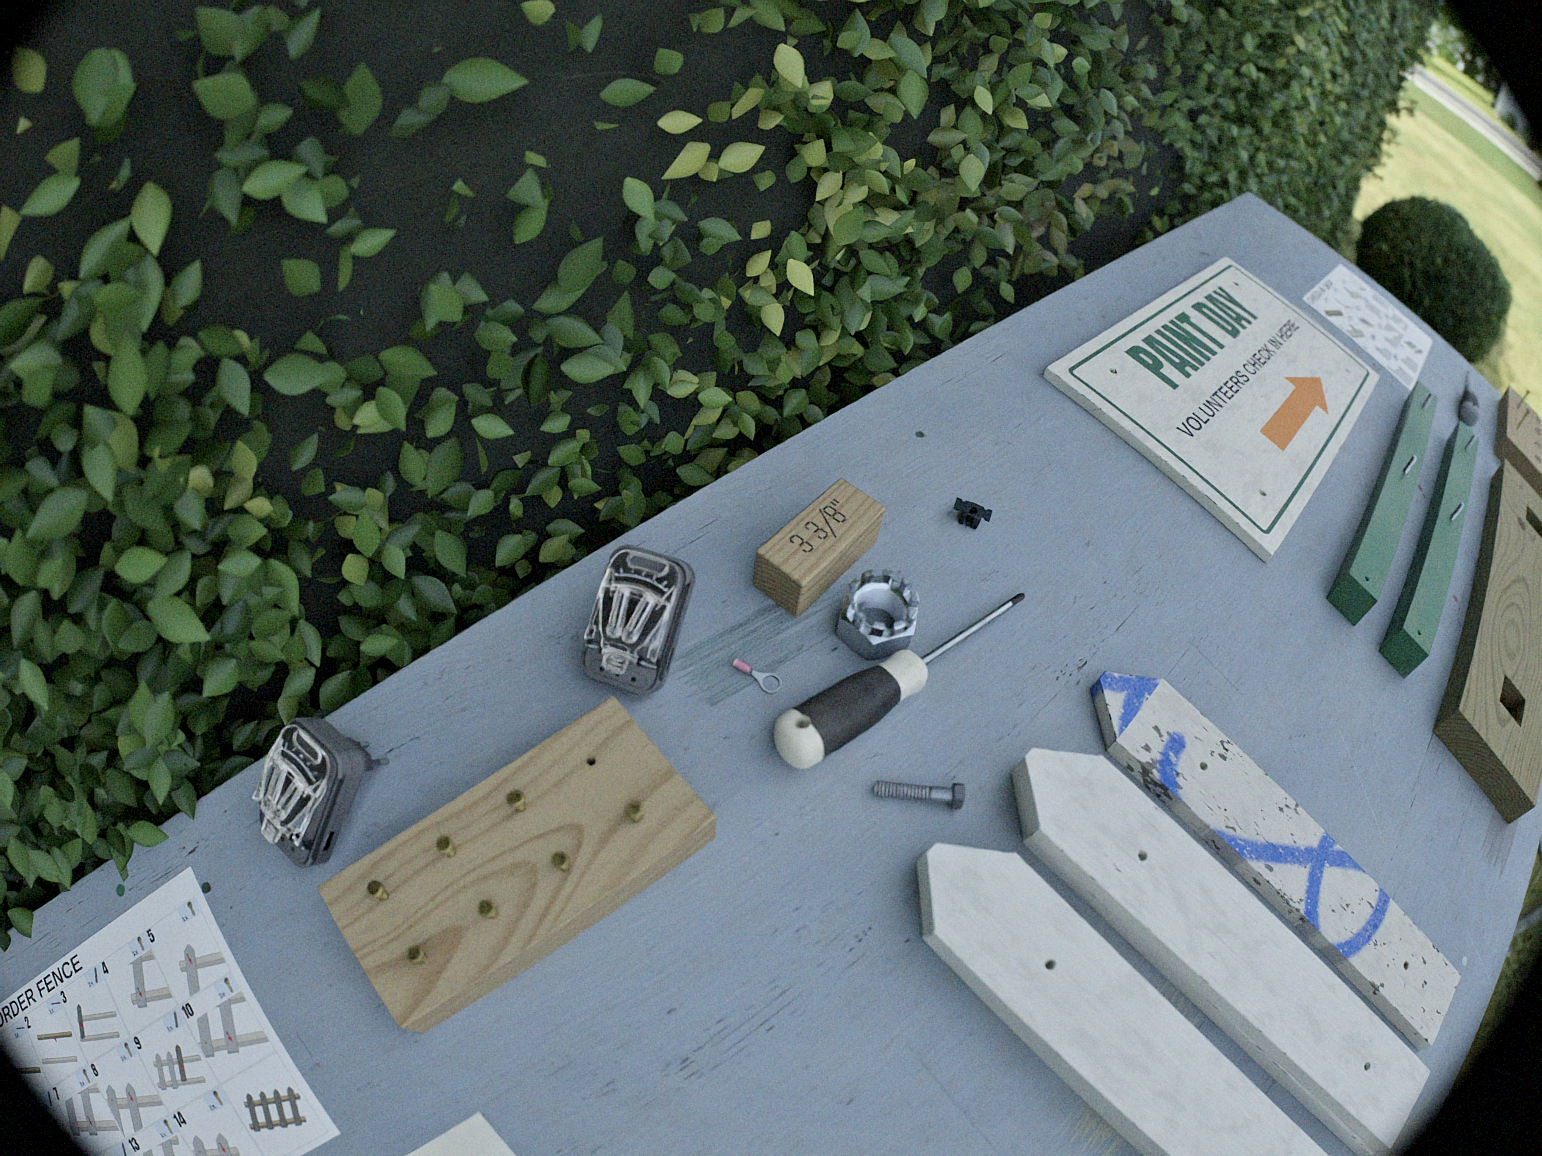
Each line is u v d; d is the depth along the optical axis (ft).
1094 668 1.653
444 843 1.210
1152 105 2.631
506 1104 1.075
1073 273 2.991
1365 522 1.876
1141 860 1.301
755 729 1.547
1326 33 2.782
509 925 1.169
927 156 2.043
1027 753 1.418
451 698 1.548
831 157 1.736
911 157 2.003
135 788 1.398
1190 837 1.304
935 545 1.839
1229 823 1.369
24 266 0.743
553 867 1.237
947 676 1.633
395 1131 1.010
